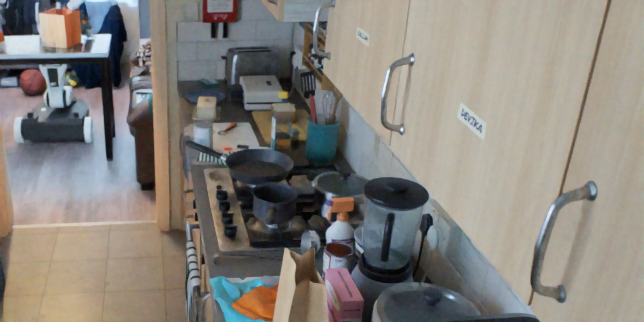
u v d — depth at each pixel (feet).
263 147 8.461
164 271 11.286
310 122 7.966
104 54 14.364
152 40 11.102
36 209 13.359
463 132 3.065
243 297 5.476
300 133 8.873
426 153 3.488
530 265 2.539
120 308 10.352
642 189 1.919
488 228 2.862
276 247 6.308
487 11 2.799
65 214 13.160
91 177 14.721
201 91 10.604
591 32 2.123
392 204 4.727
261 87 9.846
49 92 16.542
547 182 2.410
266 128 9.051
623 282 2.010
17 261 11.605
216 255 6.049
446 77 3.222
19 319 10.119
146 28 28.155
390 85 3.975
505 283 4.576
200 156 8.273
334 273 5.000
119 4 22.415
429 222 5.471
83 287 10.875
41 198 13.801
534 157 2.490
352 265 6.050
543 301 2.454
